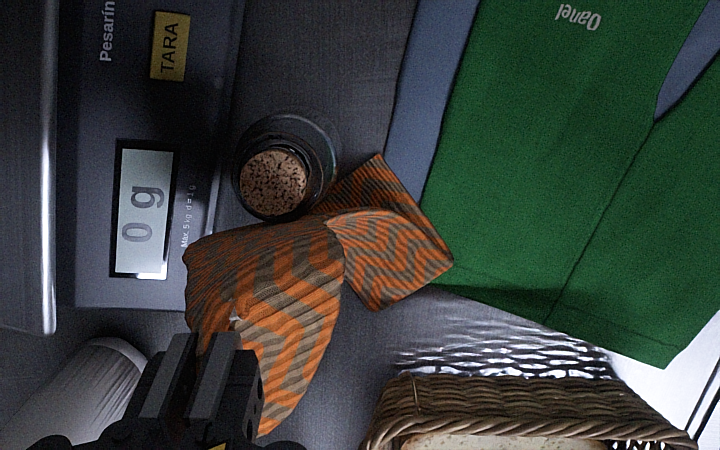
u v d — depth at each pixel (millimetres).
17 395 491
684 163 258
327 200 327
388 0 256
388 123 295
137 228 324
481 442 376
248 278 173
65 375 372
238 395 145
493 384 351
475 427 302
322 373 406
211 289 178
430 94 276
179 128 291
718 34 227
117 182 304
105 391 371
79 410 347
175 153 298
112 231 323
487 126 276
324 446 444
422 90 276
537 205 293
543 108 262
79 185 303
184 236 333
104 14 247
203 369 148
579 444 357
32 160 274
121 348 408
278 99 302
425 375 386
